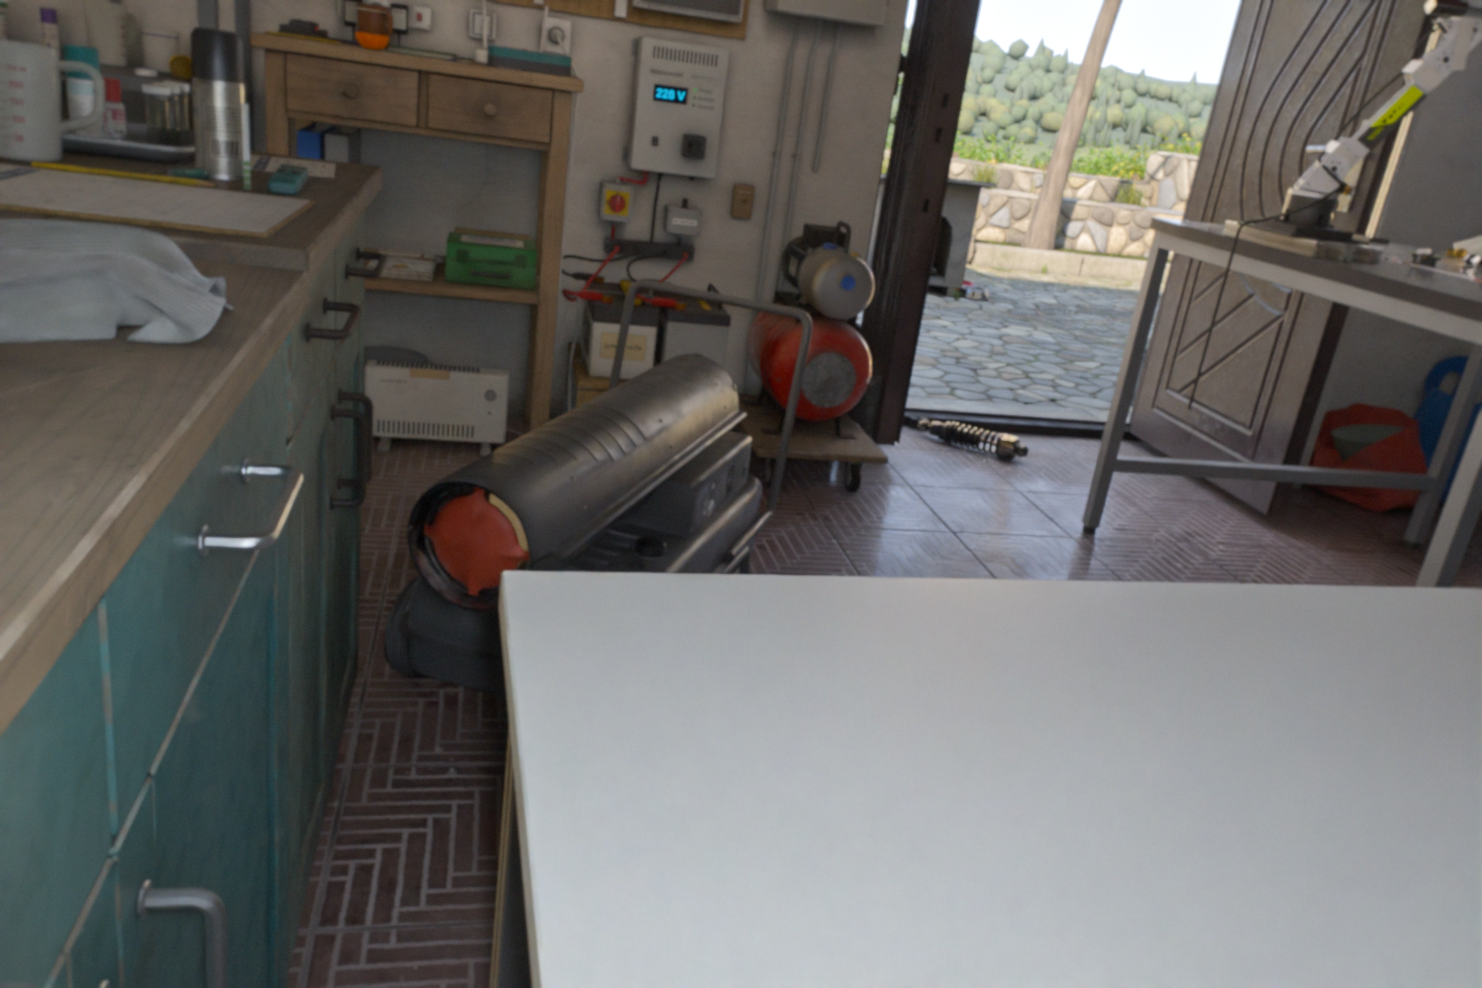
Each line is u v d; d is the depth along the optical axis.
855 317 3.113
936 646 0.645
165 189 1.109
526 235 3.190
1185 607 0.747
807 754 0.524
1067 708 0.598
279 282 0.869
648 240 3.333
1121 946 0.431
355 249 1.463
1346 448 3.806
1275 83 3.427
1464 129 3.738
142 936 0.592
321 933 1.402
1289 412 3.280
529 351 3.311
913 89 3.359
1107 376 5.099
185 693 0.648
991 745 0.553
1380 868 0.502
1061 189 8.297
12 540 0.420
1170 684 0.640
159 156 1.298
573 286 3.336
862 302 2.981
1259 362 3.415
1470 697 0.677
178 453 0.545
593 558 1.888
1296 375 3.260
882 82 3.307
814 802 0.490
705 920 0.414
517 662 0.568
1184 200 10.036
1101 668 0.647
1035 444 3.888
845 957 0.406
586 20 3.091
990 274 7.727
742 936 0.409
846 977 0.397
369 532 2.510
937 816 0.492
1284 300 3.325
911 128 3.359
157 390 0.597
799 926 0.417
